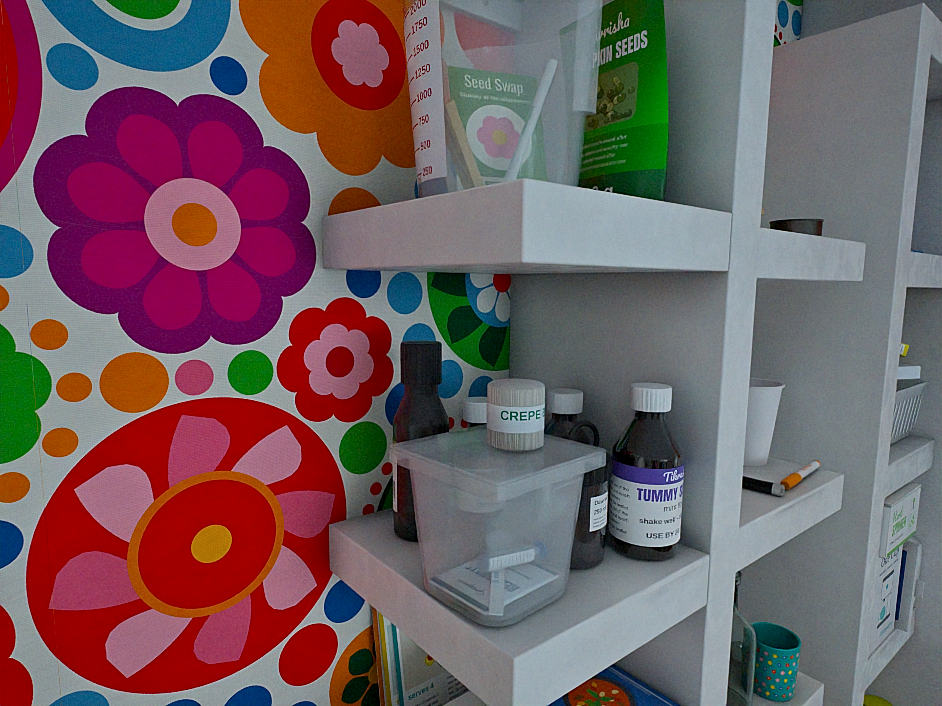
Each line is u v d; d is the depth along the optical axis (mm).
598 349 624
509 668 390
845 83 813
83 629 471
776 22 1066
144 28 454
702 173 520
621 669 624
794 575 915
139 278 470
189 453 507
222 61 491
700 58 513
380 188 596
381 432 628
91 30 433
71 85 429
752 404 809
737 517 565
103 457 467
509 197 357
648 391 517
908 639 1063
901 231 779
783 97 877
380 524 600
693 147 524
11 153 412
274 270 537
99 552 472
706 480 538
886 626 947
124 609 488
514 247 357
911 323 1025
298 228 547
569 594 468
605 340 616
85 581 468
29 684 452
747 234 519
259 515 553
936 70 837
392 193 606
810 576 897
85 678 475
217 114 493
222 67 492
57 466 448
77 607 466
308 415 573
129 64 450
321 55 544
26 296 425
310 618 598
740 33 485
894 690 1086
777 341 910
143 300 473
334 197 566
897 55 765
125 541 483
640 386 528
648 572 505
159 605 505
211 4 481
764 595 955
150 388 483
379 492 634
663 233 440
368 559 536
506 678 393
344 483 606
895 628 980
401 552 538
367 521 607
